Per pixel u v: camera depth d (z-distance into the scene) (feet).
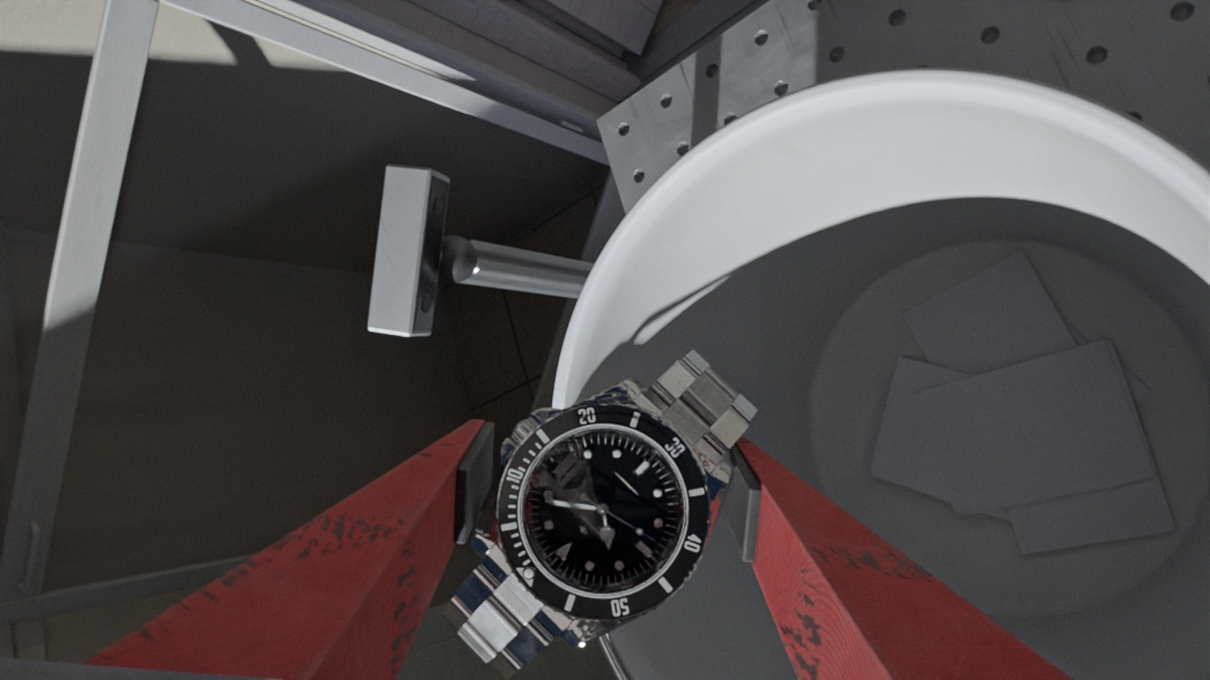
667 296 1.404
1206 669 0.971
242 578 0.274
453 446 0.466
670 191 1.191
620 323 1.344
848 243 1.631
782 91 2.126
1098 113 0.846
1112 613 1.483
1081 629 1.489
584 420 0.467
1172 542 1.523
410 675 3.389
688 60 2.264
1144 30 1.599
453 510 0.434
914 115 1.071
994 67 1.771
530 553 0.450
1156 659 1.145
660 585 0.448
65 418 3.130
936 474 1.766
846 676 0.279
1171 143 0.808
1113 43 1.632
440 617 3.642
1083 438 1.600
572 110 4.736
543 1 4.731
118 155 2.924
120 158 2.933
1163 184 0.854
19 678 0.190
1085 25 1.664
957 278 1.787
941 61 1.841
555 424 0.466
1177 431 1.527
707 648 1.315
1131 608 1.438
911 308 1.837
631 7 5.126
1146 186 0.928
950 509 1.775
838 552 0.340
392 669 0.313
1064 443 1.619
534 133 4.486
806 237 1.529
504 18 4.411
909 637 0.266
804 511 0.392
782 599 0.376
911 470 1.798
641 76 5.432
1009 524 1.701
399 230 1.354
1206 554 1.290
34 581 3.274
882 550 0.346
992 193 1.383
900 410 1.812
